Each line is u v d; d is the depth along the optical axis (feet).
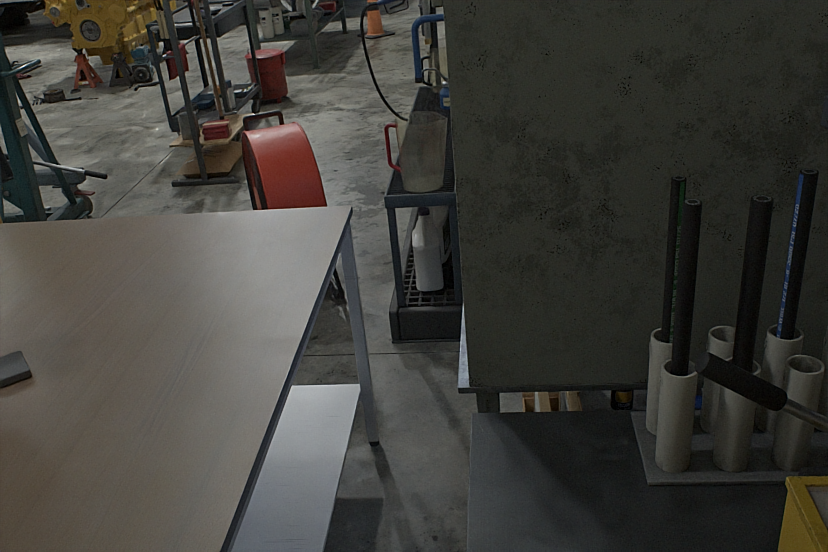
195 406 4.849
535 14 3.496
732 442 3.570
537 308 4.183
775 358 3.669
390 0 14.054
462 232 4.015
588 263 4.038
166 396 4.971
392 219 9.784
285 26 26.712
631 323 4.179
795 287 3.516
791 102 3.582
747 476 3.614
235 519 4.013
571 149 3.767
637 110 3.656
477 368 4.391
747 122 3.640
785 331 3.626
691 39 3.491
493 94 3.676
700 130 3.675
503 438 4.038
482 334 4.286
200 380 5.097
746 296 3.271
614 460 3.823
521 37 3.546
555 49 3.559
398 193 9.709
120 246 7.127
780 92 3.565
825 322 4.084
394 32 29.431
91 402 4.984
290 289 6.104
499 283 4.133
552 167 3.816
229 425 4.651
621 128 3.701
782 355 3.642
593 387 4.387
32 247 7.284
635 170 3.790
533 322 4.225
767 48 3.482
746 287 3.255
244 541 6.572
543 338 4.266
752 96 3.584
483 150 3.805
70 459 4.498
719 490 3.589
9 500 4.235
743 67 3.528
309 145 10.785
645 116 3.666
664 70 3.562
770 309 4.075
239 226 7.296
